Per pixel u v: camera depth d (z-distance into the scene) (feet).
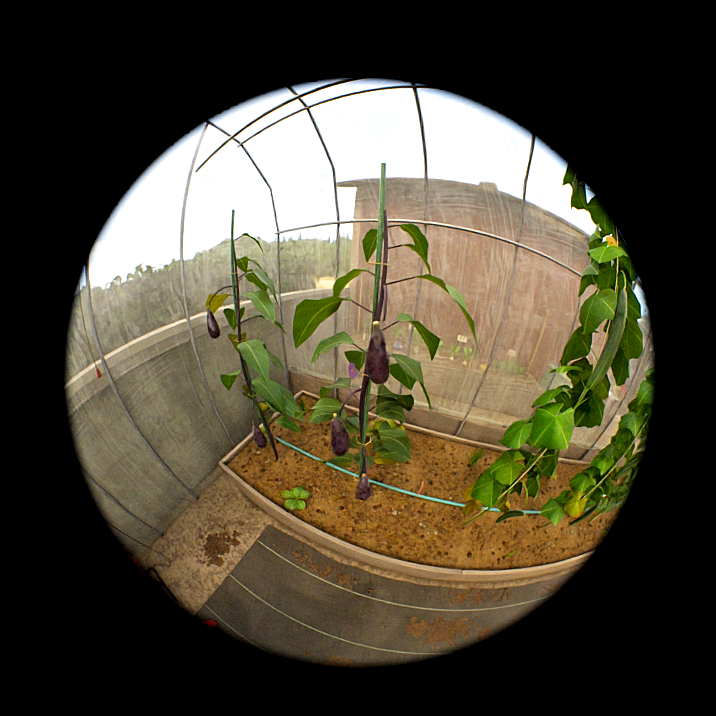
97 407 0.832
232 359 3.719
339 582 1.888
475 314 6.735
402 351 7.428
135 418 1.603
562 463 2.592
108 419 1.039
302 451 3.214
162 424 2.179
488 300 6.247
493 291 5.993
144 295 1.836
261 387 2.053
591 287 3.331
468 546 1.691
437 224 2.233
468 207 4.742
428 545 1.826
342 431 1.503
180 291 2.667
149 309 2.043
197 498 2.636
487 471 1.700
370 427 3.521
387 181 4.785
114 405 1.184
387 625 1.083
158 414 2.095
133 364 1.535
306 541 2.567
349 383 1.723
